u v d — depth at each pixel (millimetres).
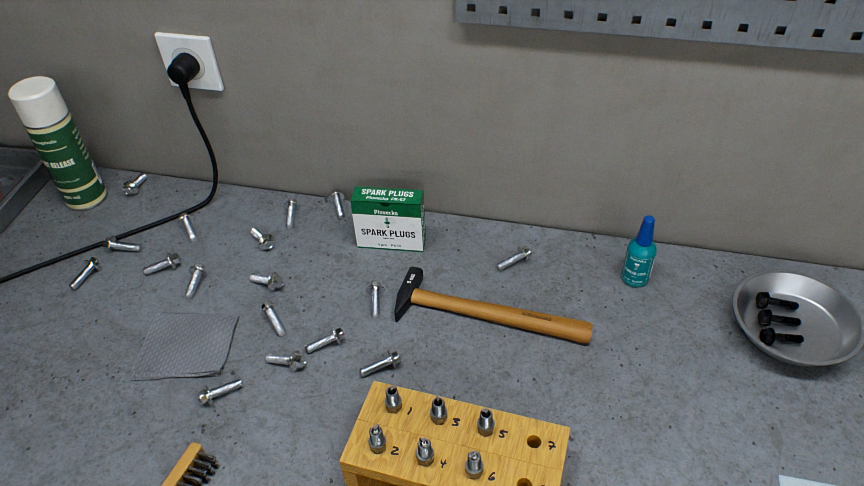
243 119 1049
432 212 1069
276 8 902
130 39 996
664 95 854
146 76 1037
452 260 993
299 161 1081
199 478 743
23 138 1203
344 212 1077
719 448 767
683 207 963
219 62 985
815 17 731
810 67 786
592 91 874
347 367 866
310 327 915
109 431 814
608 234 1030
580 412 807
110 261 1020
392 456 719
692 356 857
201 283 980
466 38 866
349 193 1102
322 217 1071
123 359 889
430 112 956
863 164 853
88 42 1019
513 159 977
